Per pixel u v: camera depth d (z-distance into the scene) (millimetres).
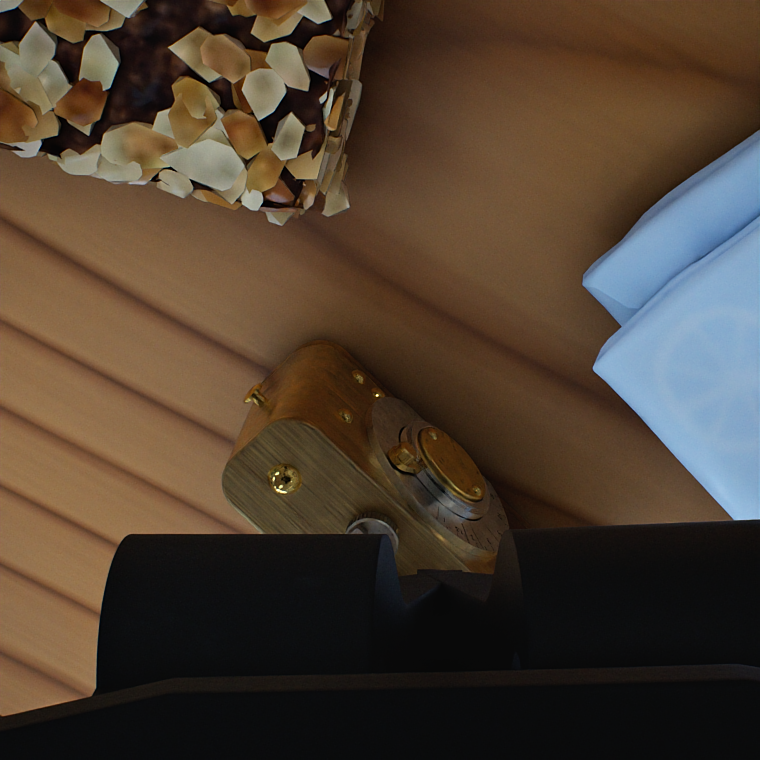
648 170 240
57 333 268
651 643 129
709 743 90
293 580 132
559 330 252
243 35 222
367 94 244
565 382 255
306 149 226
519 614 133
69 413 274
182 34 224
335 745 90
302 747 90
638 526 137
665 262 234
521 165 243
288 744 90
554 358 254
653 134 238
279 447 235
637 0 231
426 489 243
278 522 239
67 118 230
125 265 262
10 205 261
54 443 276
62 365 271
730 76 233
